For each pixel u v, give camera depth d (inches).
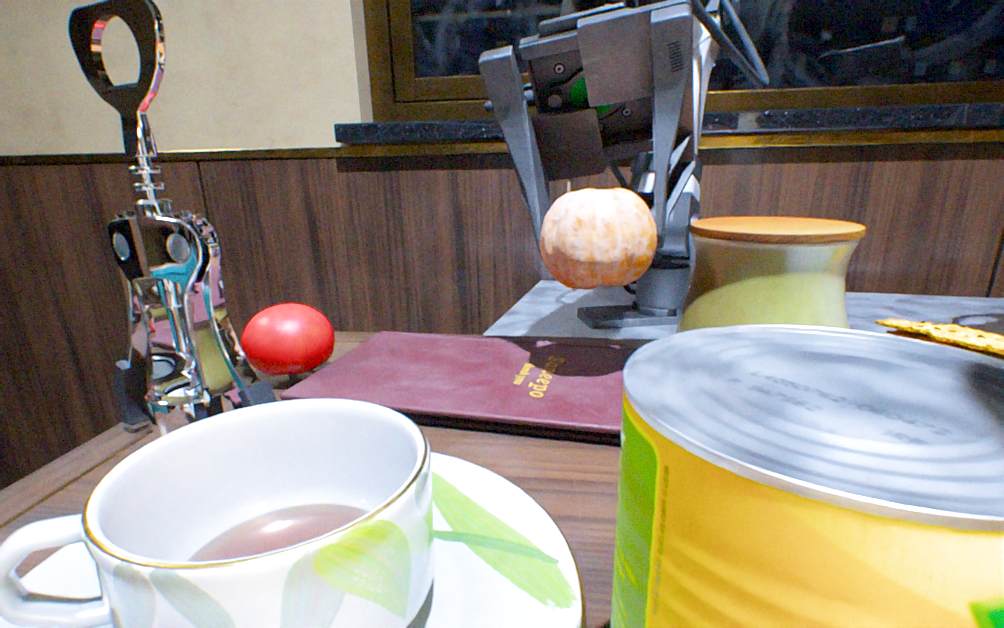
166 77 37.03
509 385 13.08
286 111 36.62
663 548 3.49
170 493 6.69
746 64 16.59
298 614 4.83
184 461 6.86
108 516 5.58
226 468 7.31
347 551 4.93
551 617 6.17
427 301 38.83
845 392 3.74
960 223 32.64
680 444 3.18
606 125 14.82
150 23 8.66
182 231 9.51
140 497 6.25
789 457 2.97
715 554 3.12
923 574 2.54
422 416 12.27
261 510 7.56
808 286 11.17
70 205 40.37
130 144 9.55
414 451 6.64
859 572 2.65
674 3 11.50
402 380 13.52
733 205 34.07
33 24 37.16
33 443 48.01
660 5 11.62
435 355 15.23
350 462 7.71
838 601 2.74
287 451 7.69
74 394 45.72
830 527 2.65
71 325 43.63
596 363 14.38
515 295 37.80
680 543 3.33
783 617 2.92
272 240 39.03
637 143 14.56
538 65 13.73
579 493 9.61
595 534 8.55
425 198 36.59
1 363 45.77
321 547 4.76
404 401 12.32
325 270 39.18
